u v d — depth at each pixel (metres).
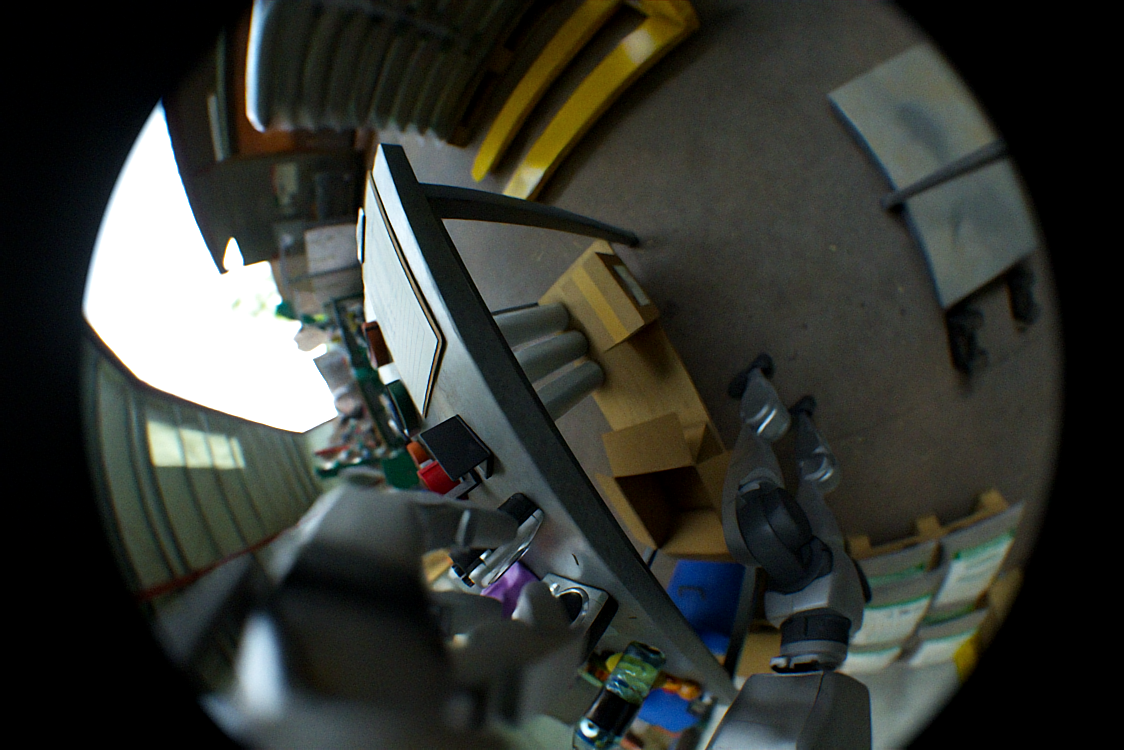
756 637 0.561
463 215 0.309
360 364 2.498
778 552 0.189
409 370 0.284
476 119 0.931
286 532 4.095
